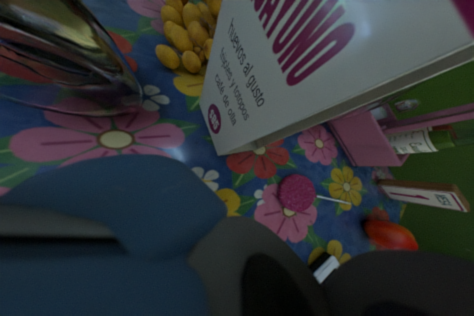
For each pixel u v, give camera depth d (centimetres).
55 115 8.7
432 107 23.8
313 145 19.6
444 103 22.5
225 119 8.5
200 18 11.4
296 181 15.4
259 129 5.6
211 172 12.1
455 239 32.1
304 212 15.7
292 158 17.1
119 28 11.8
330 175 19.6
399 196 23.2
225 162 13.0
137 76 11.4
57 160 8.2
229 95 7.0
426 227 35.8
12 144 7.6
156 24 13.4
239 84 5.9
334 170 20.3
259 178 14.2
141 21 12.8
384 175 27.3
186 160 11.5
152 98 11.5
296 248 14.0
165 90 12.2
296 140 18.2
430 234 35.9
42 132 8.2
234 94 6.5
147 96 11.4
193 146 12.0
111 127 9.8
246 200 12.9
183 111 12.4
